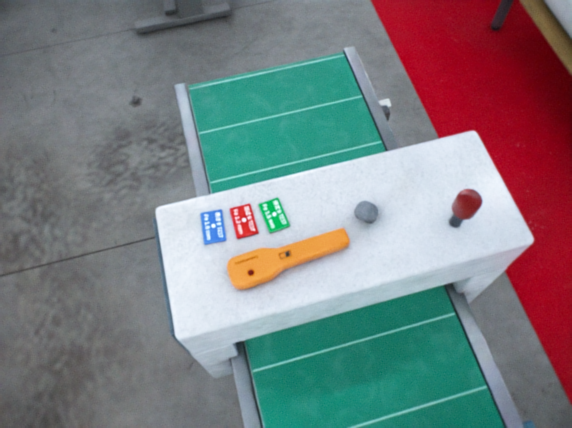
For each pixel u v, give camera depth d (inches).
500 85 96.31
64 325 75.94
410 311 46.32
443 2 107.11
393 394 42.99
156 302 77.40
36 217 84.57
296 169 53.66
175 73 99.00
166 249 38.08
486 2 106.92
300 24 104.77
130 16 106.60
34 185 87.50
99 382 72.02
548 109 93.47
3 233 83.27
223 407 70.22
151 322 75.96
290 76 59.73
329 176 40.86
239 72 98.88
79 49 102.38
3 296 78.21
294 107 57.55
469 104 94.29
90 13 107.20
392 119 93.00
